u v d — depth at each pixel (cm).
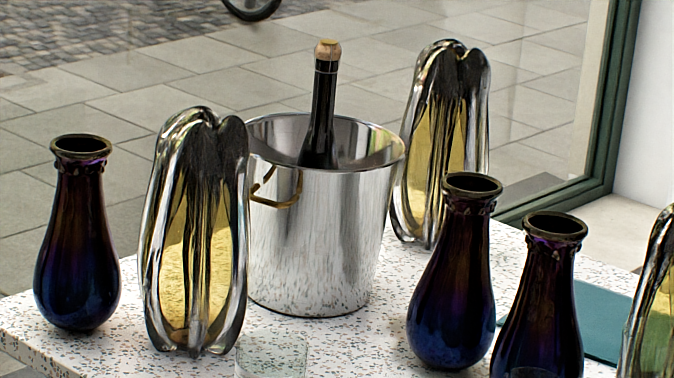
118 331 192.2
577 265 224.5
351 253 197.7
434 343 185.1
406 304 207.2
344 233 195.7
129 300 200.6
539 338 174.1
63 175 182.7
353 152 210.4
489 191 180.5
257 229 198.1
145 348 188.7
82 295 185.2
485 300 185.2
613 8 367.2
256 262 200.2
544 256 172.2
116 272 188.2
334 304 200.2
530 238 172.3
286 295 199.2
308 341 194.5
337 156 211.4
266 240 197.5
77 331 189.1
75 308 185.5
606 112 374.8
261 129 207.1
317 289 198.4
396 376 187.9
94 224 184.5
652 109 373.6
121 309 198.0
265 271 199.5
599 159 379.0
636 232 362.1
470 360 186.6
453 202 181.4
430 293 184.9
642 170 379.2
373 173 193.8
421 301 185.8
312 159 211.8
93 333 191.0
